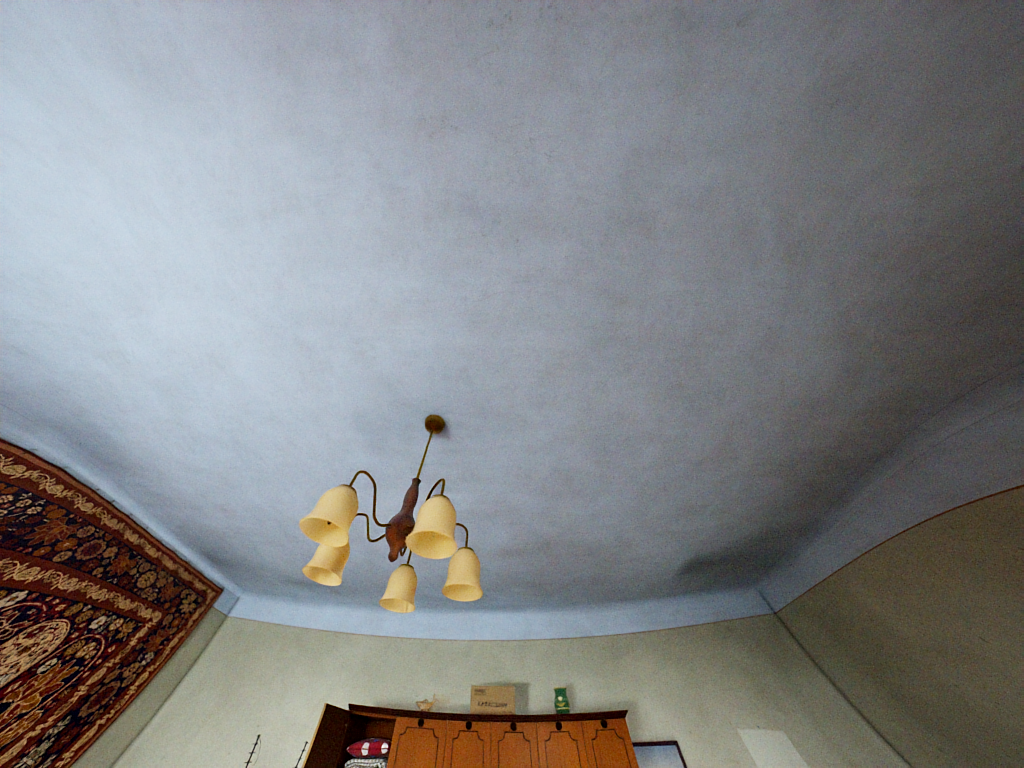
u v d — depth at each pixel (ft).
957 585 4.336
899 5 2.045
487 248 3.199
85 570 5.606
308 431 4.810
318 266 3.330
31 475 5.069
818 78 2.198
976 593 4.223
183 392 4.448
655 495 5.486
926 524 4.505
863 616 5.351
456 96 2.420
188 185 2.791
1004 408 3.874
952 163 2.513
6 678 4.925
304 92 2.379
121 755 6.115
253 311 3.646
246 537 7.101
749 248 3.016
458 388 4.240
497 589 7.960
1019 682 4.152
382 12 2.076
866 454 4.826
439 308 3.599
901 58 2.166
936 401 4.087
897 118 2.336
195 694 6.850
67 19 2.204
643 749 5.425
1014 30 2.161
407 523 2.721
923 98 2.285
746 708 5.751
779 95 2.256
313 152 2.672
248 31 2.144
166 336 3.861
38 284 3.445
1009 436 3.865
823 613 6.059
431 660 7.668
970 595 4.264
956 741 4.693
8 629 4.890
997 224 2.789
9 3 2.212
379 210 2.997
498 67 2.283
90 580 5.663
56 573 5.275
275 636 8.286
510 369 4.043
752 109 2.319
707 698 6.017
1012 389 3.812
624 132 2.520
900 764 5.173
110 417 4.876
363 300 3.559
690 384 4.076
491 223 3.055
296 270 3.354
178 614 7.260
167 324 3.751
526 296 3.485
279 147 2.632
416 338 3.828
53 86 2.408
